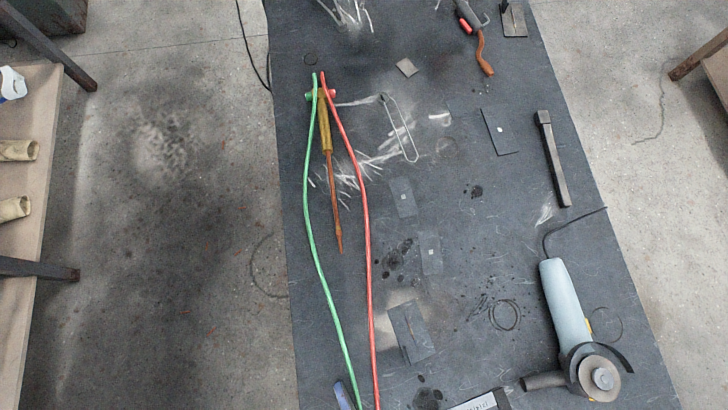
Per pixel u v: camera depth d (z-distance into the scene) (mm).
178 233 1692
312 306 787
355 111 940
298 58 988
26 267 1366
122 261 1645
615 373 688
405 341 765
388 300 795
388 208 860
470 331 778
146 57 1994
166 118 1879
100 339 1542
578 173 900
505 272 819
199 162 1806
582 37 2105
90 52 1995
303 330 771
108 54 1994
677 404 744
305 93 954
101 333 1549
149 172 1783
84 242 1669
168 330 1559
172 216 1717
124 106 1895
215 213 1726
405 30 1026
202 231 1697
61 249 1656
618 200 1794
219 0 2131
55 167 1780
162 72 1966
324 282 794
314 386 738
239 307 1595
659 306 1639
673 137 1911
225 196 1754
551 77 988
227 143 1842
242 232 1701
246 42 2030
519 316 790
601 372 675
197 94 1928
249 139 1852
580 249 840
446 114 943
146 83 1942
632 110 1958
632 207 1784
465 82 976
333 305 781
